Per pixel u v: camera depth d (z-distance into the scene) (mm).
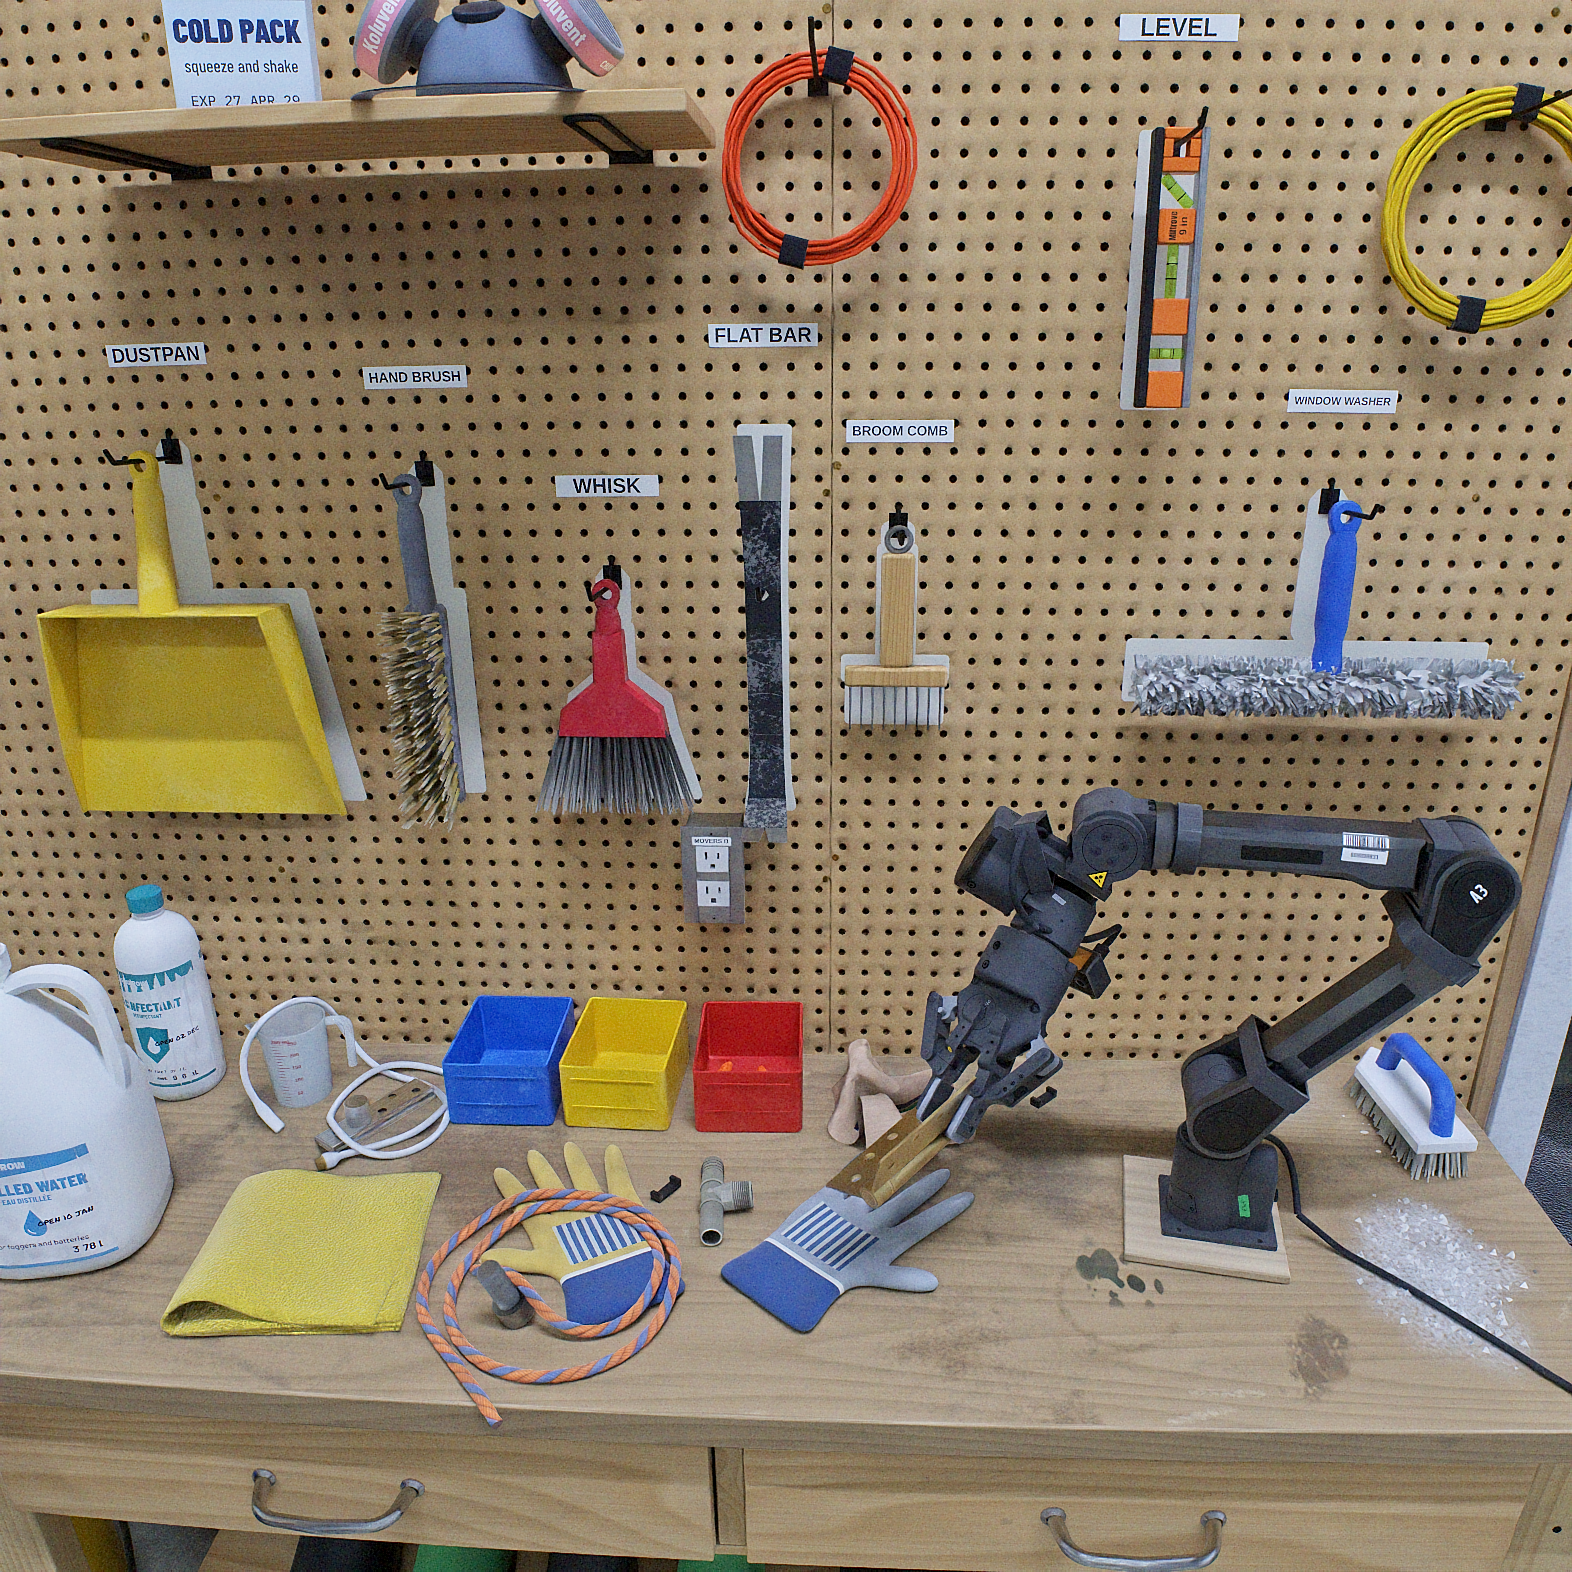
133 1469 962
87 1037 1019
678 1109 1241
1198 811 932
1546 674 1146
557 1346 946
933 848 1248
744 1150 1178
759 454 1110
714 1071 1177
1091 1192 1114
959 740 1203
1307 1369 913
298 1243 1031
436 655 1127
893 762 1215
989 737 1200
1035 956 951
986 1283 1008
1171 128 956
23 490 1157
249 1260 990
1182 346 1021
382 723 1228
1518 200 997
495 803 1255
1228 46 968
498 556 1158
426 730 1148
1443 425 1068
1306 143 991
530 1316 965
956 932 1313
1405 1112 1149
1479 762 1183
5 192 1056
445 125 865
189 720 1190
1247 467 1092
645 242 1048
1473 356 1045
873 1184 905
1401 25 954
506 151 999
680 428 1106
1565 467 1075
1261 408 1072
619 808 1187
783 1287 987
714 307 1065
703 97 1003
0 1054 948
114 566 1181
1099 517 1115
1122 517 1114
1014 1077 931
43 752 1260
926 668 1141
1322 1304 977
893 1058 1326
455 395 1105
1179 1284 1002
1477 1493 894
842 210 1031
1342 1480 895
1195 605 1141
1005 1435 876
